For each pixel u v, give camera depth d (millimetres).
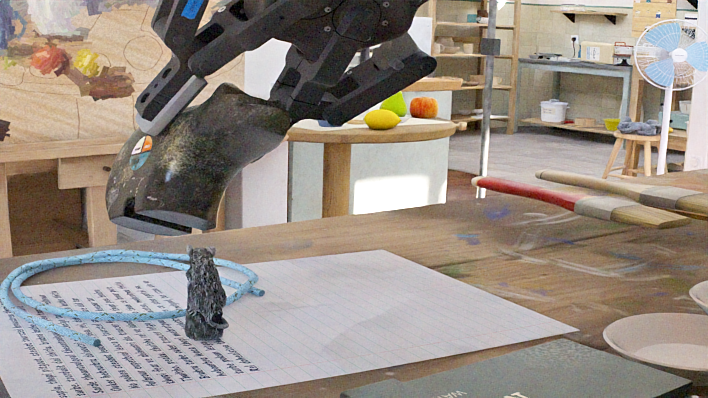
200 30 392
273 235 728
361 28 389
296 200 2754
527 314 541
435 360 466
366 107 426
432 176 3052
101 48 1832
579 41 7893
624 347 459
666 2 7094
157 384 421
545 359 412
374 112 2132
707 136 4524
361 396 368
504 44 8046
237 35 373
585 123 7440
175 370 440
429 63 422
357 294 575
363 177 2882
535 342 494
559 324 522
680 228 786
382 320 526
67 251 660
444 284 601
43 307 517
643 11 7295
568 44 7994
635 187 772
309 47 396
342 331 505
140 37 1877
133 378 427
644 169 5289
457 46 7726
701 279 623
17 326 491
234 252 673
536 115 8424
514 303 562
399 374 446
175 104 388
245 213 2641
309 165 2750
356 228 760
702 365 445
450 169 5817
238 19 395
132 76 1890
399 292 581
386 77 420
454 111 7888
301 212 2776
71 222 3515
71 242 3554
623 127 4920
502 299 570
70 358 448
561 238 738
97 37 1820
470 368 401
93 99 1851
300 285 592
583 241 732
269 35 377
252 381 430
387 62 423
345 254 673
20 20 1714
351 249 690
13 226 3375
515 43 7511
